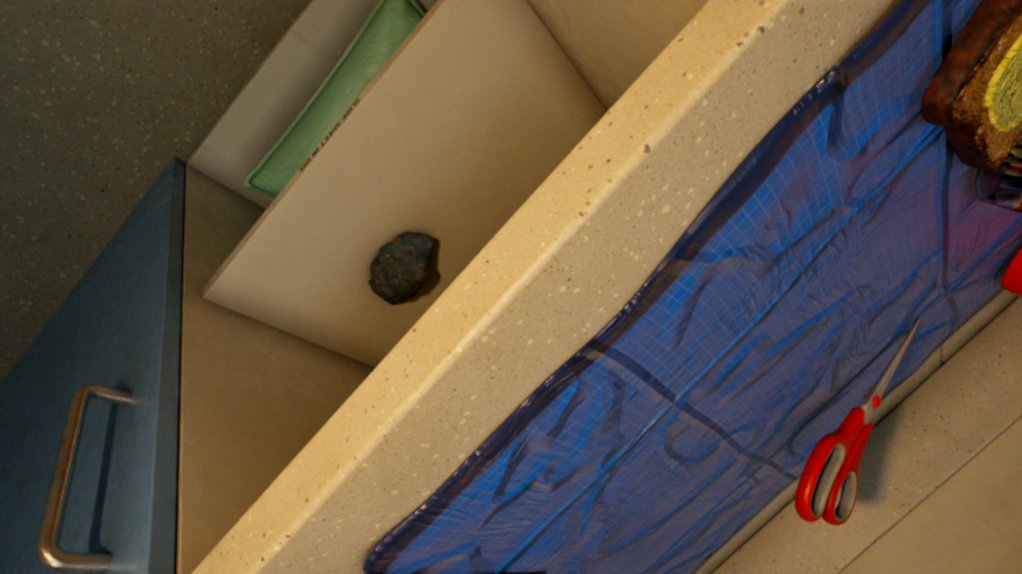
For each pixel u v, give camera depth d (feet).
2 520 1.763
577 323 0.788
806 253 0.985
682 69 0.675
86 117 2.733
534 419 0.867
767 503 1.871
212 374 1.601
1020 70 0.836
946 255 1.328
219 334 1.783
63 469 1.216
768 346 1.138
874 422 1.966
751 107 0.700
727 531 1.835
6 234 2.857
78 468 1.524
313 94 2.792
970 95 0.814
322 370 2.090
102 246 3.108
